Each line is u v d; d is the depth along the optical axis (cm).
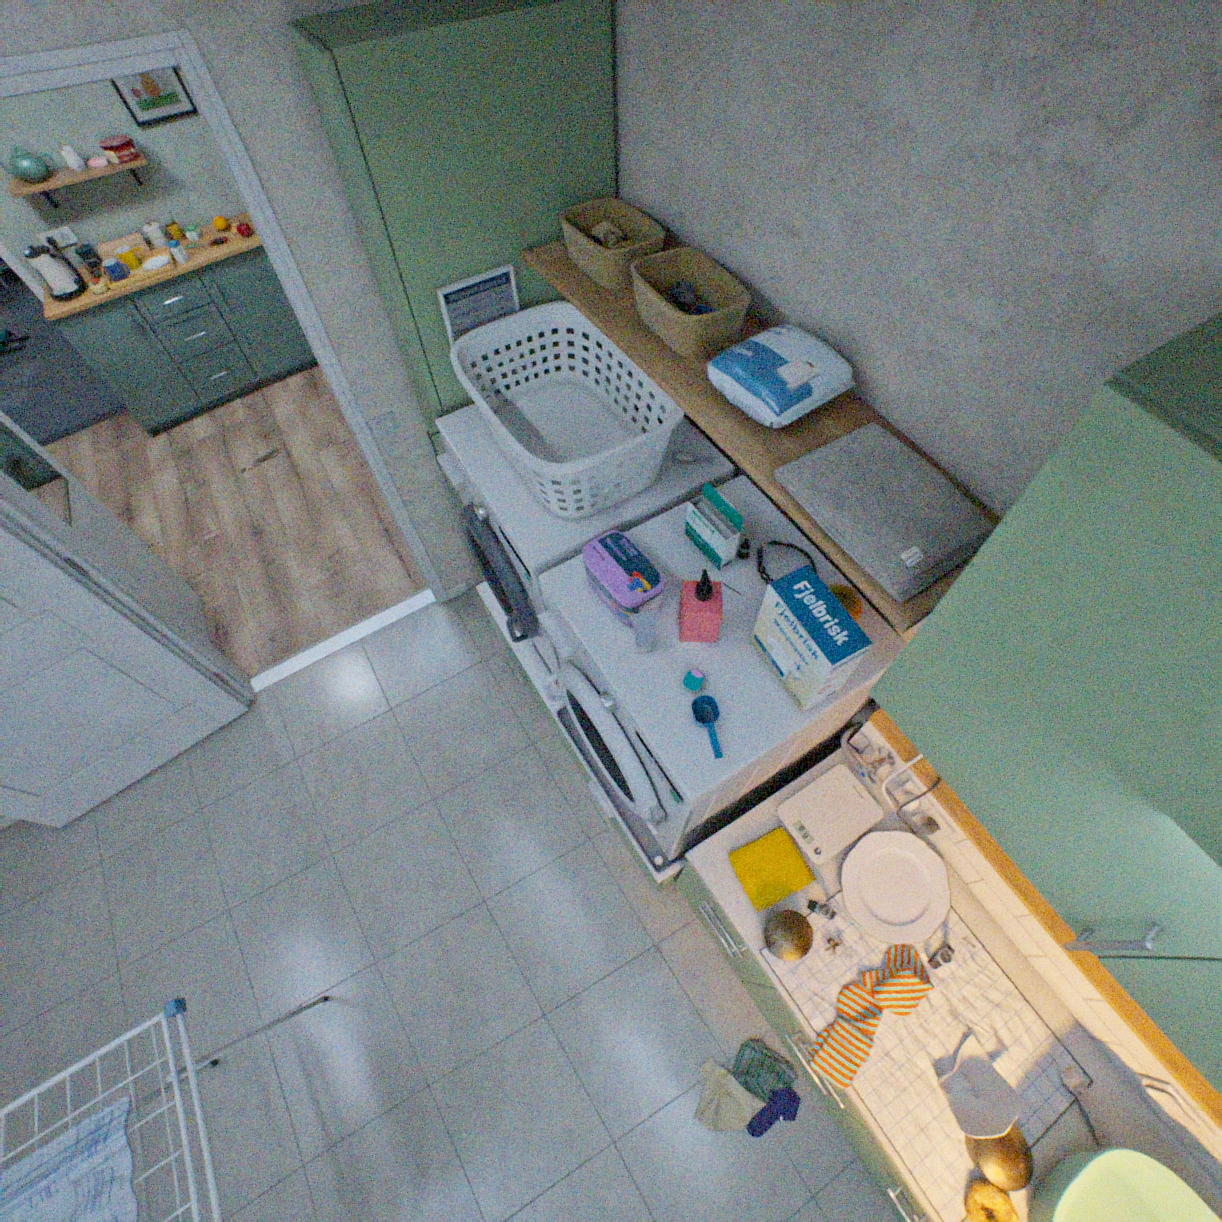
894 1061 118.8
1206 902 58.8
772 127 100.1
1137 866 64.8
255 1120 181.3
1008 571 63.9
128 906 216.1
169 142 287.1
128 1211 106.4
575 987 203.4
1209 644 47.7
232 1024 195.8
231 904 217.2
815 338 110.4
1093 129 62.6
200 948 208.7
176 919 213.9
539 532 148.8
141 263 300.9
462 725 256.1
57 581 165.6
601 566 129.2
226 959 206.9
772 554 143.6
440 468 193.8
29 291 460.7
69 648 182.8
